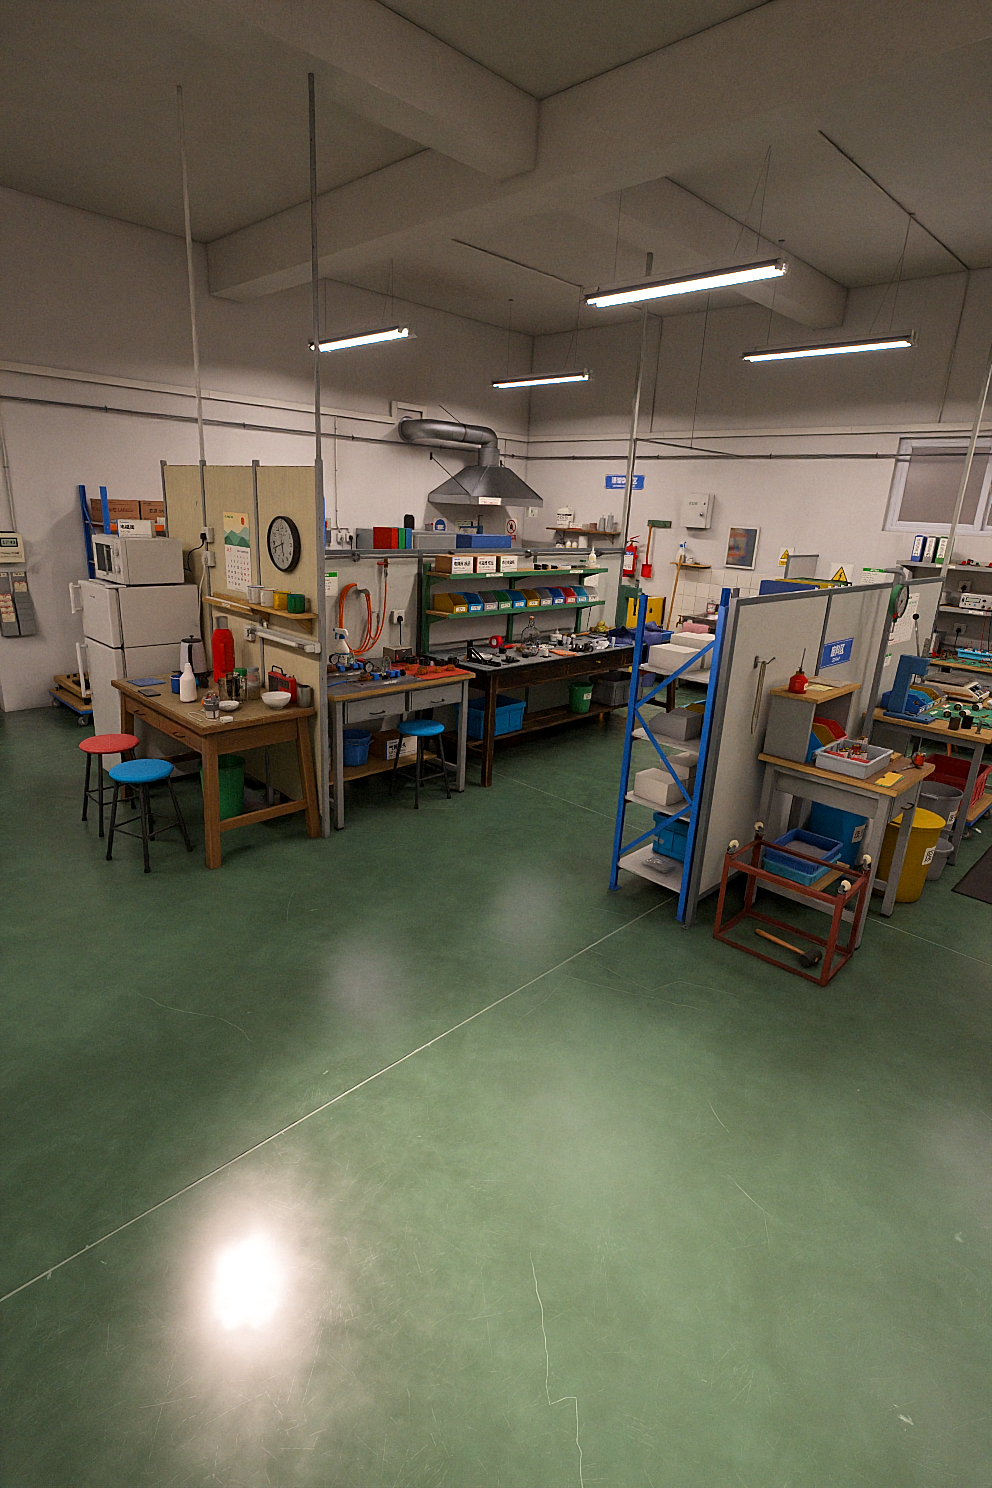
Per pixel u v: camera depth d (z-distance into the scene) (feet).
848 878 13.124
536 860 13.207
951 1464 4.994
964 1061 8.769
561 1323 5.736
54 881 11.709
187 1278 5.925
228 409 22.345
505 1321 5.730
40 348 18.728
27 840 12.997
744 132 10.759
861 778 10.412
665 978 10.047
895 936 11.354
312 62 10.037
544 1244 6.343
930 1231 6.635
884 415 21.853
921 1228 6.659
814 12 9.553
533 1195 6.788
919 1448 5.071
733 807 11.394
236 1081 7.926
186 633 15.292
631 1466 4.899
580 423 29.332
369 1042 8.591
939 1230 6.649
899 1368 5.546
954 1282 6.198
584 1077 8.227
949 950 11.052
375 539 16.677
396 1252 6.213
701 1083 8.226
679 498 26.918
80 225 18.699
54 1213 6.397
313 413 24.285
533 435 31.070
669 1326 5.753
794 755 11.017
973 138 13.118
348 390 24.966
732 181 15.282
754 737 10.927
